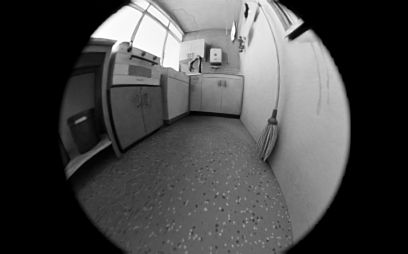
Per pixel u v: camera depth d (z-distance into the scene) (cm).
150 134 78.3
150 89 61.7
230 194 29.4
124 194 19.4
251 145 68.9
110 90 25.4
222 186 33.9
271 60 37.0
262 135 44.1
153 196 24.9
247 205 22.9
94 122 22.9
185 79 128.1
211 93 149.0
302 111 20.0
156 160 47.1
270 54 35.1
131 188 24.2
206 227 15.9
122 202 15.2
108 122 30.1
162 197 25.7
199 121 131.6
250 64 85.1
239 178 37.7
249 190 29.9
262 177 35.8
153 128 75.2
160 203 22.8
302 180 13.7
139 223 10.8
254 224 13.8
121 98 35.7
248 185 32.7
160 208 20.6
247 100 112.7
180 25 96.4
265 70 50.6
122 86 37.0
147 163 43.0
